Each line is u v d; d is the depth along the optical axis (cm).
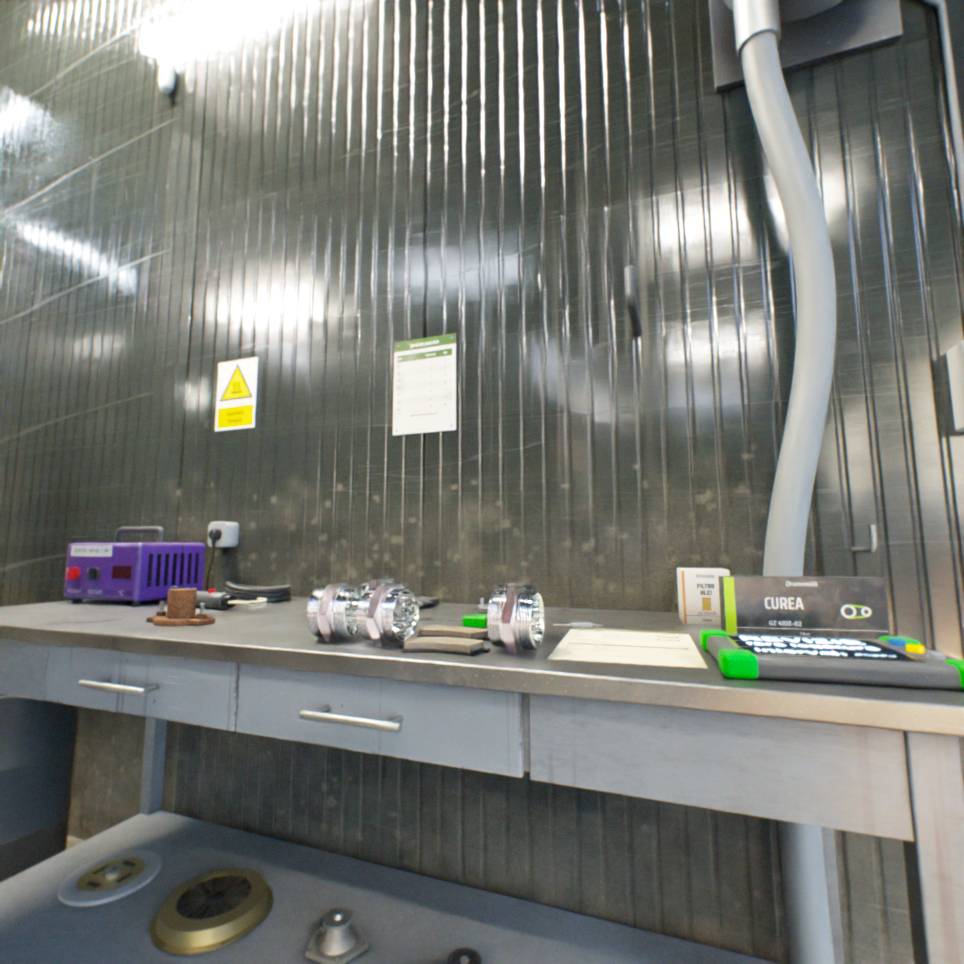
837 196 126.5
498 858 137.7
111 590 143.9
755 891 116.8
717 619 106.5
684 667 69.8
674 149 142.0
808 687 59.9
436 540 154.4
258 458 182.2
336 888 133.4
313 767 160.7
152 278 212.8
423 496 157.5
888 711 54.7
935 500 113.1
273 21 204.2
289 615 122.7
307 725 83.2
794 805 59.5
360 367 171.1
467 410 155.5
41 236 244.2
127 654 99.1
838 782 58.3
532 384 149.1
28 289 243.2
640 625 106.4
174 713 93.3
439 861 143.3
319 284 181.2
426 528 156.0
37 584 217.3
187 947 112.2
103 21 245.7
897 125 123.6
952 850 53.9
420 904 127.4
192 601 111.0
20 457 231.1
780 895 115.1
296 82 196.0
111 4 244.9
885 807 56.6
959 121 117.6
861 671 60.5
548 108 157.1
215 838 156.4
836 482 120.0
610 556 136.1
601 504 138.4
